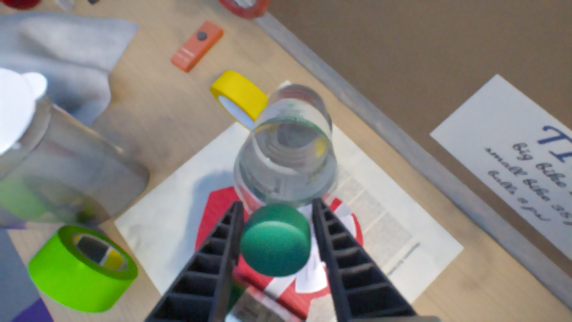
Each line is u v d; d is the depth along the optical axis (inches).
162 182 19.88
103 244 17.81
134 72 22.77
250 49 22.64
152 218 19.18
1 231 56.72
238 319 11.43
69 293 14.02
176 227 18.89
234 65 22.31
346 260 4.55
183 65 21.88
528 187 11.23
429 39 10.15
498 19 7.90
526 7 7.19
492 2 7.73
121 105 21.96
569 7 6.54
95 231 19.23
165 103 21.74
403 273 17.13
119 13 24.67
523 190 11.55
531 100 8.72
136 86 22.37
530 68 8.12
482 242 17.35
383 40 12.00
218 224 5.15
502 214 13.73
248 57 22.43
